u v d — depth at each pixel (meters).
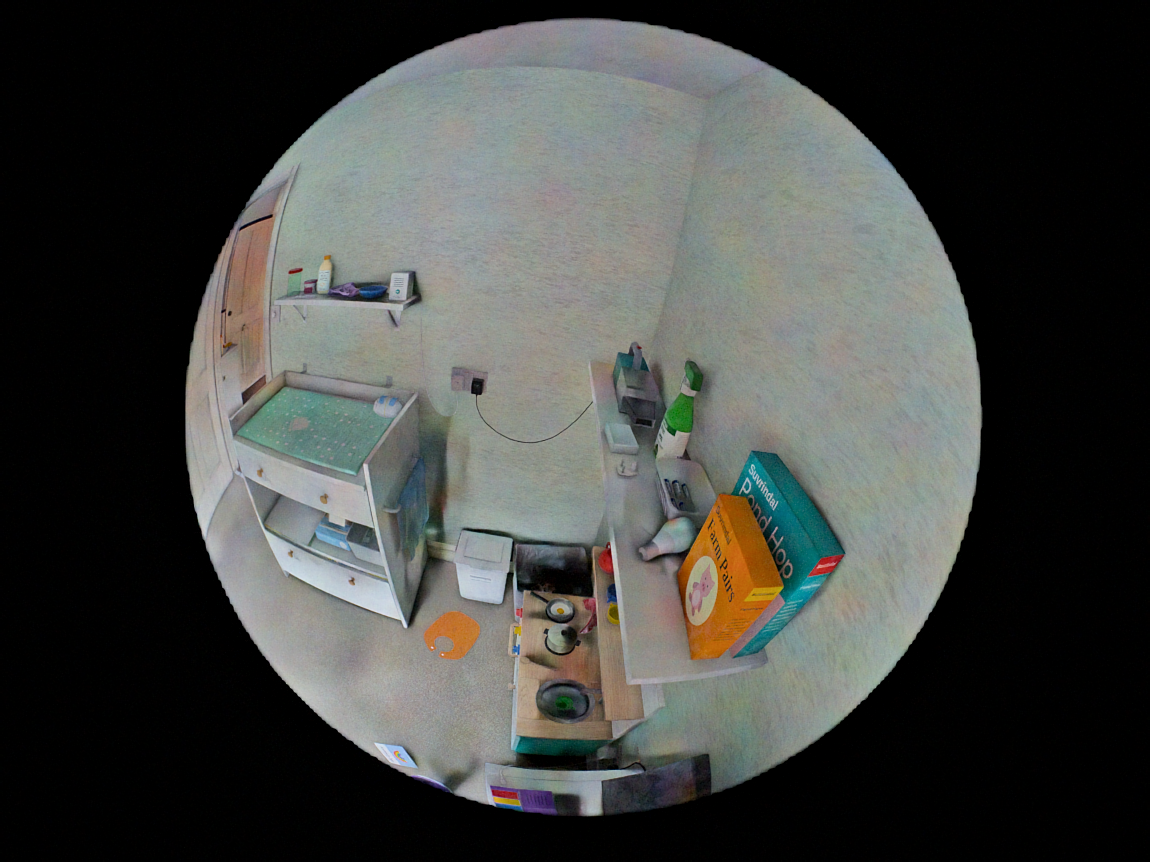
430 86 0.841
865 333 0.369
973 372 0.145
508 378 1.462
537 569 1.865
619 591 0.533
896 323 0.304
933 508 0.212
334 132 0.841
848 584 0.323
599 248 1.250
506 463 1.637
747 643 0.404
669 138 1.043
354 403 1.379
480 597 1.699
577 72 0.884
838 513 0.385
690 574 0.520
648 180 1.131
